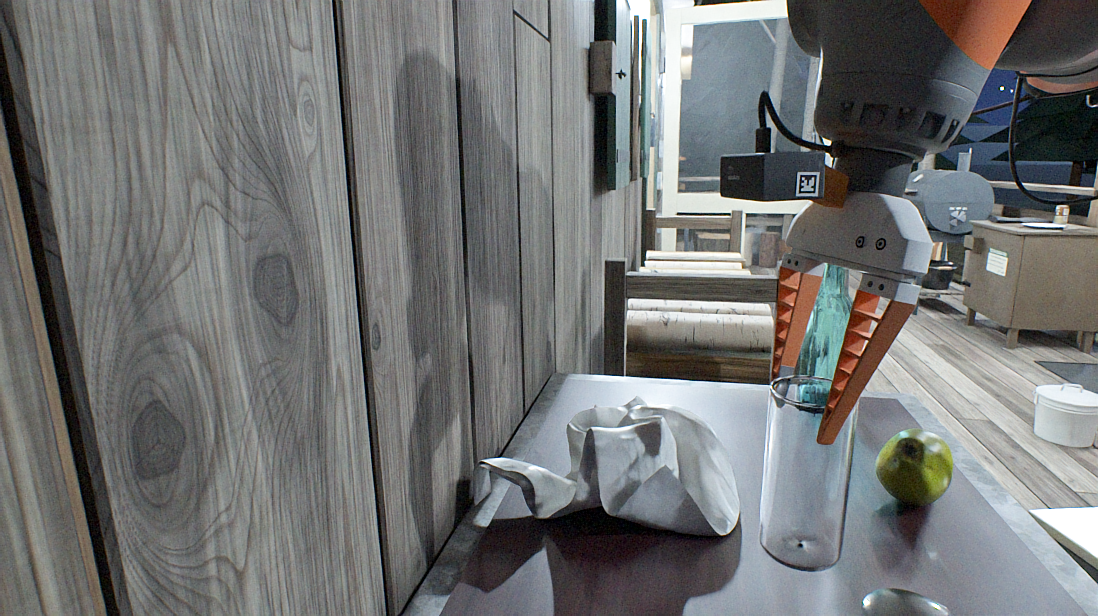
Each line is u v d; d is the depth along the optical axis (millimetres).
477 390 606
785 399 452
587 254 1270
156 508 231
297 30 307
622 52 1363
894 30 378
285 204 303
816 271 484
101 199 205
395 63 413
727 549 502
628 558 494
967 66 376
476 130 578
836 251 434
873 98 391
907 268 380
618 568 481
